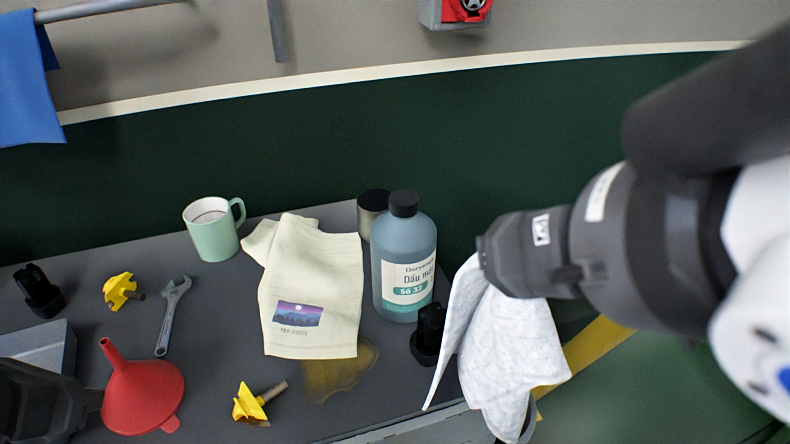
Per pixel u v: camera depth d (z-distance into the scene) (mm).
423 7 728
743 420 1427
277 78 752
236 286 726
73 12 519
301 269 716
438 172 992
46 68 571
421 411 567
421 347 602
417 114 884
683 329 164
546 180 1120
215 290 719
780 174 118
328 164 889
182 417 546
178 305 688
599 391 1545
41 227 765
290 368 607
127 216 814
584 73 952
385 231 584
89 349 620
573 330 1674
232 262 770
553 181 1131
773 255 100
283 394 576
